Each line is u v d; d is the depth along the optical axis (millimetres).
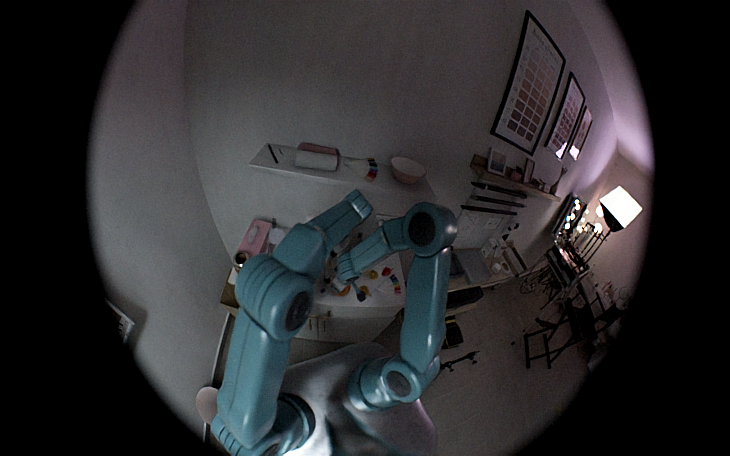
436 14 466
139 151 275
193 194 644
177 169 510
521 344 1117
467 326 1362
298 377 310
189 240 603
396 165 710
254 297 161
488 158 759
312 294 221
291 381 294
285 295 166
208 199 767
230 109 562
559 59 488
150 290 280
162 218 416
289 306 169
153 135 338
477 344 1194
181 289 485
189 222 611
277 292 165
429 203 305
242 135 625
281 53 497
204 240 741
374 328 884
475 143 738
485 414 603
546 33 425
